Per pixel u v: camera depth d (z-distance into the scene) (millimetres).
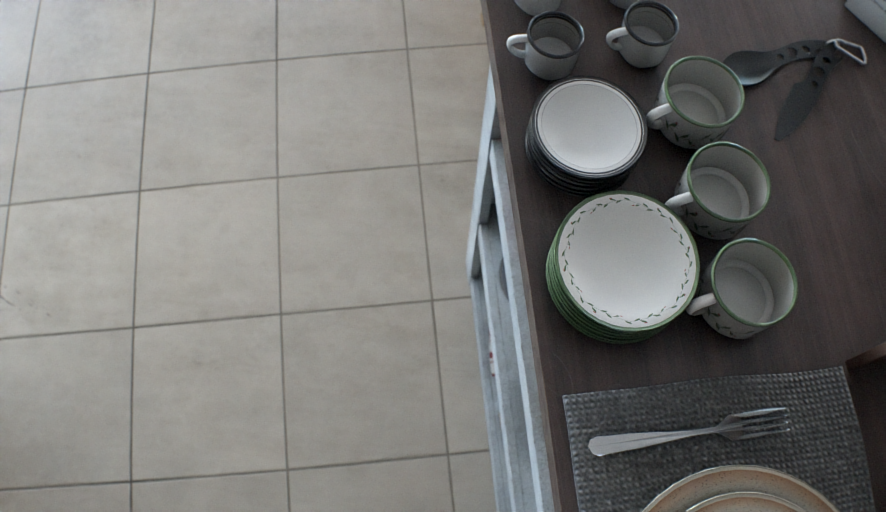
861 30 865
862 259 757
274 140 2094
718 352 715
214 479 1768
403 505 1768
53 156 2052
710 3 865
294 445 1806
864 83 837
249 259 1967
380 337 1909
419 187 2060
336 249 1987
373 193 2048
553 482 689
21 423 1788
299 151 2084
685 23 852
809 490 648
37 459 1760
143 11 2238
